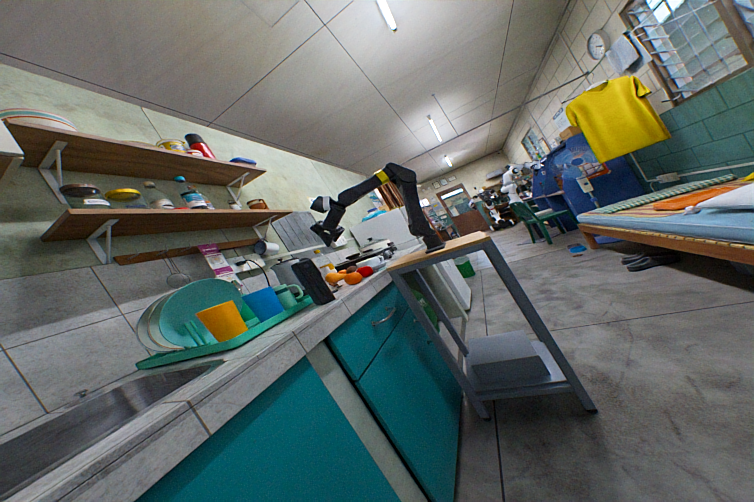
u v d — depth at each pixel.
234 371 0.376
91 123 0.921
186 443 0.296
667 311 1.171
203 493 0.295
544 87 3.284
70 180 0.786
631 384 0.865
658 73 1.806
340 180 2.620
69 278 0.670
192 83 1.670
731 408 0.687
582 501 0.604
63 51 1.243
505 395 0.880
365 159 4.236
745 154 1.570
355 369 0.605
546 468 0.701
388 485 0.513
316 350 0.561
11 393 0.520
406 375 0.772
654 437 0.683
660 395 0.792
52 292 0.633
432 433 0.730
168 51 1.416
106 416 0.519
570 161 2.407
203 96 1.804
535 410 0.897
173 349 0.667
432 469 0.649
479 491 0.704
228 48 1.521
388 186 3.460
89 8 1.119
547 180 3.557
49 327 0.602
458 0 1.760
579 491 0.625
